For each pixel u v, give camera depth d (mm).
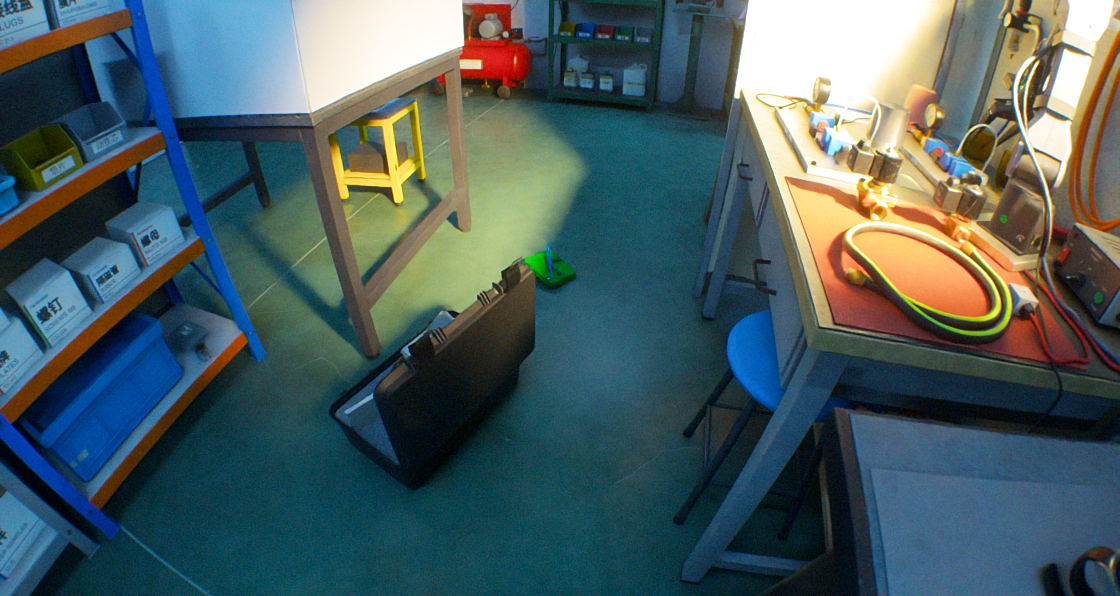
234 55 897
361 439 1047
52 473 703
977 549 227
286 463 1127
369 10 1058
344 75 1033
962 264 515
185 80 965
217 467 1086
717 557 809
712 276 1559
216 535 930
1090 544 202
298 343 1501
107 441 901
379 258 1922
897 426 322
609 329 1599
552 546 996
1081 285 442
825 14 1076
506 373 1188
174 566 840
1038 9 701
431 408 942
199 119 1038
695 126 3435
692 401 1347
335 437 1210
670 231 2133
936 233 585
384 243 2017
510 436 1246
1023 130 469
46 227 926
